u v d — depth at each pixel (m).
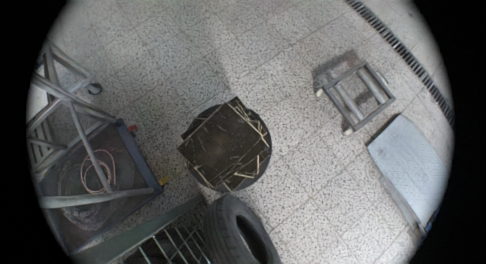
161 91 1.275
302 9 1.470
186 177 1.139
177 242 0.796
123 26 1.415
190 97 1.266
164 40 1.378
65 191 0.923
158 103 1.253
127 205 0.917
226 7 1.461
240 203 0.972
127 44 1.370
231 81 1.299
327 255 1.035
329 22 1.442
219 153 0.567
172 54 1.347
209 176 0.550
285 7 1.471
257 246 1.011
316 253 1.039
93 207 0.909
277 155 1.178
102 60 1.336
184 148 0.570
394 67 1.354
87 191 0.928
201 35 1.390
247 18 1.435
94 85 1.184
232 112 0.600
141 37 1.386
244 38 1.387
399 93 1.299
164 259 0.676
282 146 1.193
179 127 1.215
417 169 1.099
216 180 0.547
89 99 1.257
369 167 1.165
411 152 1.139
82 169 0.956
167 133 1.204
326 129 1.223
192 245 0.806
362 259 1.025
